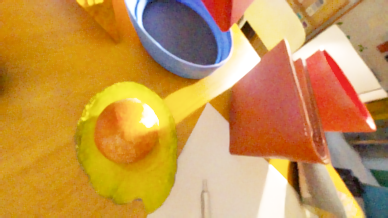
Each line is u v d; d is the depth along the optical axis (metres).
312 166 0.155
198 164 0.110
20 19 0.085
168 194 0.067
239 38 0.244
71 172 0.071
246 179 0.130
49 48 0.087
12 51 0.078
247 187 0.127
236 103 0.144
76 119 0.081
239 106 0.135
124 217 0.076
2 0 0.084
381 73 1.093
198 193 0.101
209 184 0.108
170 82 0.127
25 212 0.060
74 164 0.073
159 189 0.066
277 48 0.105
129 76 0.108
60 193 0.067
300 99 0.069
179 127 0.114
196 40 0.166
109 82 0.099
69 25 0.099
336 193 0.135
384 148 2.399
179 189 0.096
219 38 0.184
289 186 0.159
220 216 0.103
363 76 0.510
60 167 0.070
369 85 0.501
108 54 0.106
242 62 0.215
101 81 0.096
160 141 0.074
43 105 0.076
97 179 0.056
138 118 0.054
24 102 0.072
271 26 0.471
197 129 0.122
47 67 0.083
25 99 0.073
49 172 0.068
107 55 0.106
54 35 0.092
